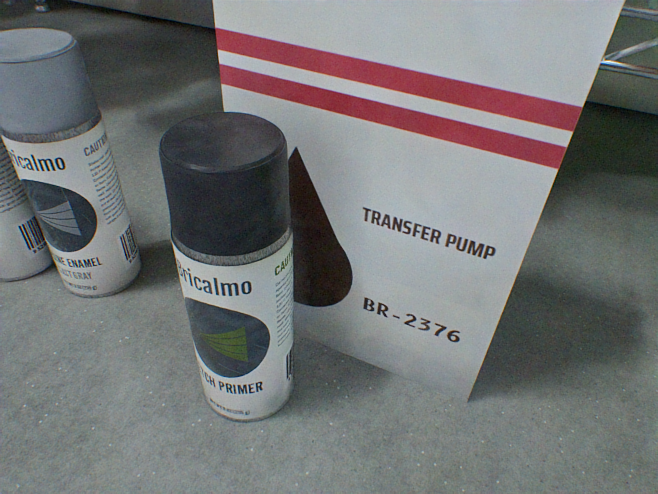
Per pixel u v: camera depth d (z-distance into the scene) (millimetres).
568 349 411
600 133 711
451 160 259
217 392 330
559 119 225
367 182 290
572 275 480
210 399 345
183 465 322
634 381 390
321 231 328
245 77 283
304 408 358
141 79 767
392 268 321
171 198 240
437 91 241
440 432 349
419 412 360
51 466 317
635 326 434
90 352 384
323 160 294
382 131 266
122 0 959
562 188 596
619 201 581
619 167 641
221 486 313
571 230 534
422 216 287
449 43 226
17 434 332
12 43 317
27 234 420
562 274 480
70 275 410
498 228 271
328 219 319
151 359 382
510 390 378
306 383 373
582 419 363
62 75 317
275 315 291
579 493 322
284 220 260
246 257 253
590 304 452
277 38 260
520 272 479
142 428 340
